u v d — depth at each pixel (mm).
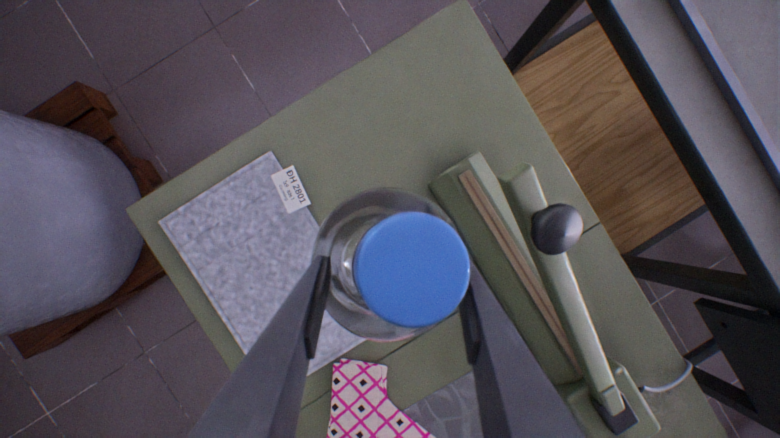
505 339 94
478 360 100
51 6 1389
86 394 1437
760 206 680
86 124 1276
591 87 1193
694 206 1211
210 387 1444
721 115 673
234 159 568
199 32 1401
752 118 654
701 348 1249
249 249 569
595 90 1194
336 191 572
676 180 1207
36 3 1388
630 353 588
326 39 1410
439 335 582
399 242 96
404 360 582
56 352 1430
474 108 572
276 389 80
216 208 566
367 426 575
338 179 572
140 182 1285
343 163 571
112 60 1399
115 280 1235
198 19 1400
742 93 653
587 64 1191
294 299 105
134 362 1436
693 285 898
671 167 1205
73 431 1440
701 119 673
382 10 1411
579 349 437
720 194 683
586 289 584
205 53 1404
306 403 582
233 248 569
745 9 668
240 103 1412
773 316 728
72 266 1010
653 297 1462
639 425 512
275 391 79
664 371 590
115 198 1157
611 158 1201
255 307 572
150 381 1439
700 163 684
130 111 1406
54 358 1430
